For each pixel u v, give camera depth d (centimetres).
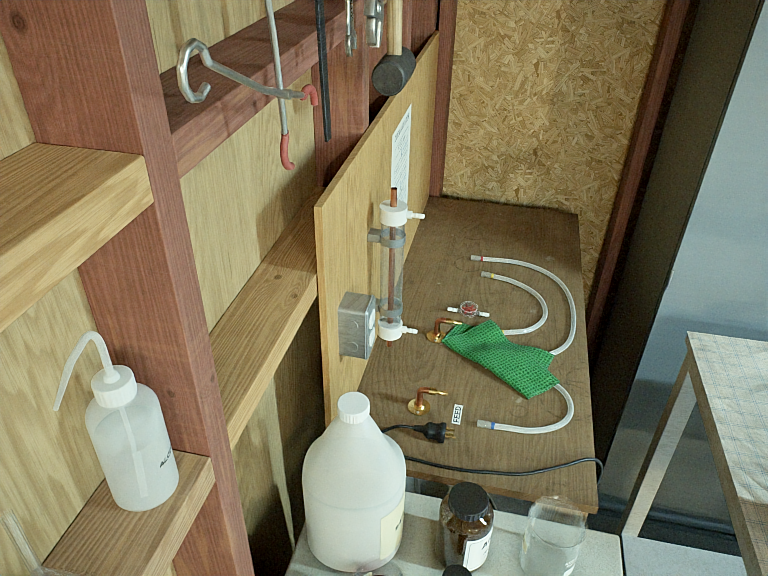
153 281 49.4
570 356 132.4
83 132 42.9
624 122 178.8
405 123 133.5
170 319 51.4
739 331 146.9
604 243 201.1
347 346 101.5
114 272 49.8
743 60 115.3
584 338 137.5
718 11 134.3
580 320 142.9
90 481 56.8
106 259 49.2
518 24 170.7
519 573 93.1
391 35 86.3
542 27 169.7
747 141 122.7
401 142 132.0
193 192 67.9
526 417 117.8
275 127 88.5
